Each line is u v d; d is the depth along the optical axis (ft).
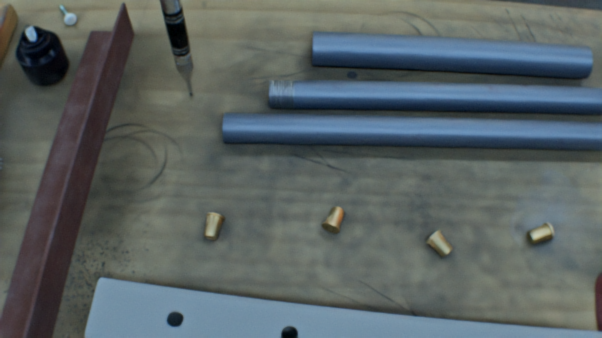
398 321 1.123
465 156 1.447
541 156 1.449
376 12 1.674
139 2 1.689
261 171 1.422
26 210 1.366
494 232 1.349
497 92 1.458
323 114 1.502
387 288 1.284
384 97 1.457
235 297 1.147
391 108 1.478
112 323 1.115
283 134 1.408
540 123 1.416
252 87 1.542
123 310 1.128
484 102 1.460
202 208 1.374
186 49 1.356
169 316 1.243
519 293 1.278
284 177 1.415
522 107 1.467
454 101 1.459
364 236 1.343
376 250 1.327
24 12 1.675
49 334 1.204
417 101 1.460
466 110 1.482
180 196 1.388
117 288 1.149
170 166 1.427
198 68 1.571
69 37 1.626
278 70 1.569
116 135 1.468
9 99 1.522
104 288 1.149
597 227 1.355
